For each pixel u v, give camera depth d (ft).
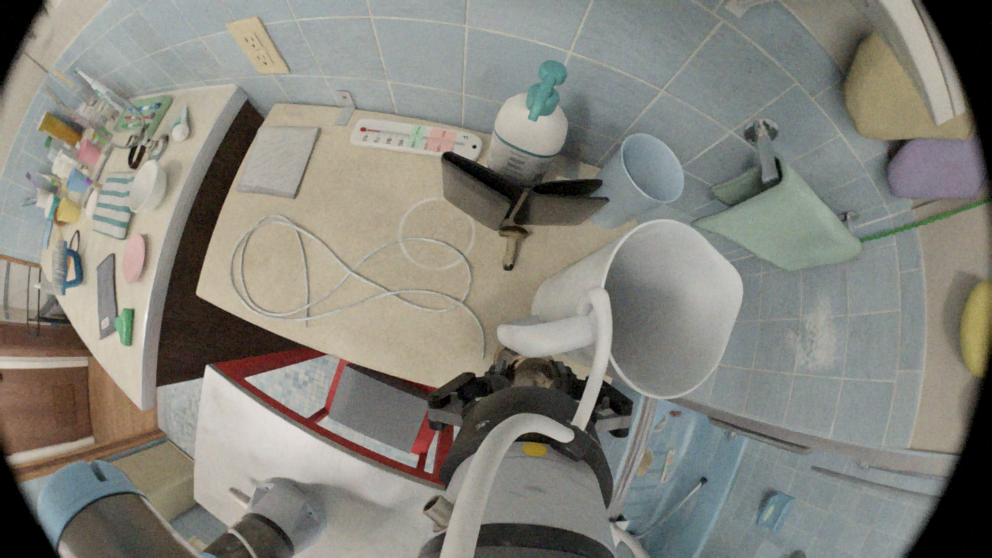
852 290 0.741
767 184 0.677
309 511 0.907
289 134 1.204
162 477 1.959
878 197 0.489
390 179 1.246
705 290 0.667
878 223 0.573
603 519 0.201
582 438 0.290
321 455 1.036
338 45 0.873
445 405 0.577
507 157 1.039
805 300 1.087
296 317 1.108
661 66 0.680
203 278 1.080
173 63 0.807
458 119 1.284
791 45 0.347
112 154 0.952
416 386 3.129
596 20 0.610
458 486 0.259
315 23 0.747
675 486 3.303
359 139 1.223
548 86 0.648
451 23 0.744
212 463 0.930
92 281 0.803
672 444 3.515
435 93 1.125
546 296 0.975
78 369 2.218
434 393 0.582
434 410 0.560
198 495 0.858
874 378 0.473
